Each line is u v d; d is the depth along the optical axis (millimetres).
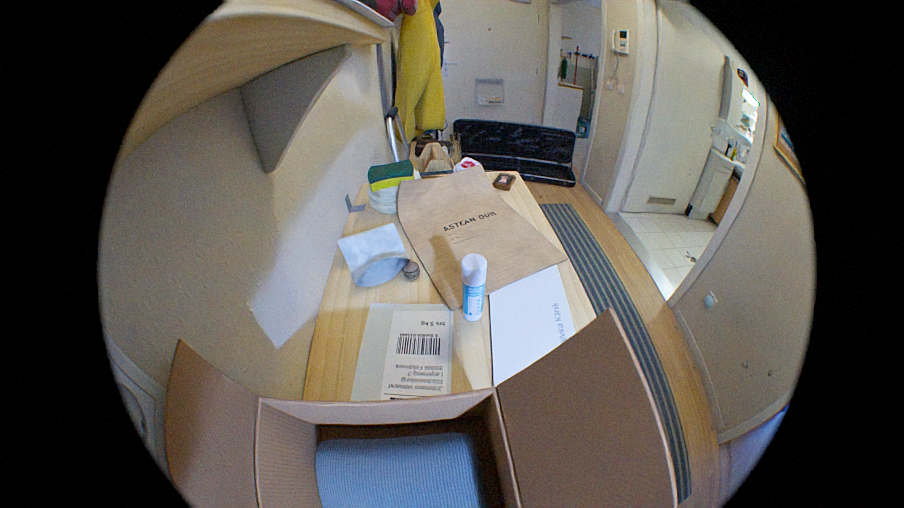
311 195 344
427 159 1334
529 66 2213
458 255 406
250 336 189
